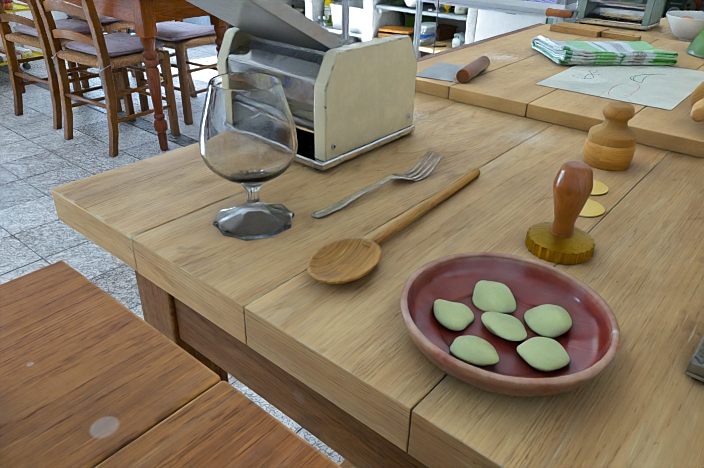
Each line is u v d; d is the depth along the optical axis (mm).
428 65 1064
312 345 408
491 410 358
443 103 930
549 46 1134
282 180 654
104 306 345
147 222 560
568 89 932
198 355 717
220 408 277
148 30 2695
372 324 430
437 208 600
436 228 562
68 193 612
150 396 283
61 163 2829
